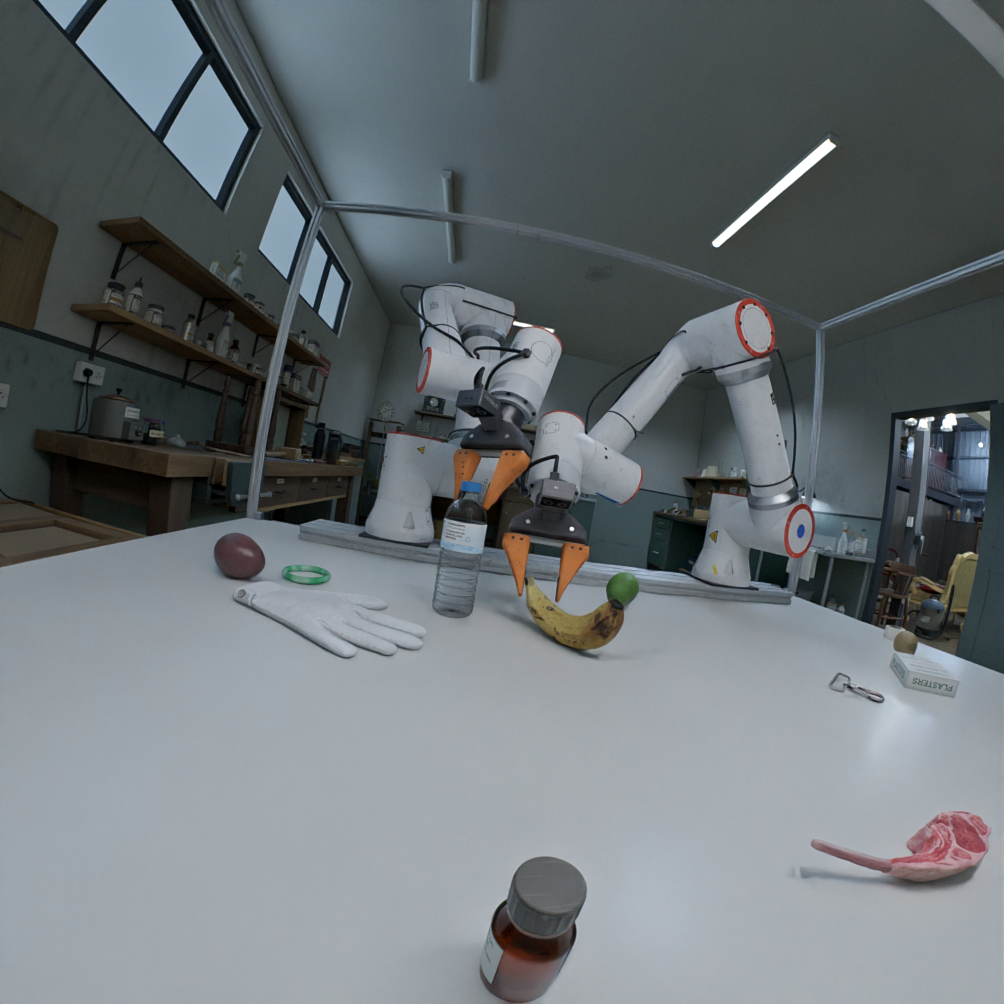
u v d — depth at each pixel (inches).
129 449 34.65
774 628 25.81
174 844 4.38
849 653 20.78
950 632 135.58
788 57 36.90
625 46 45.05
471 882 5.57
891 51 26.92
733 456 198.24
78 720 5.89
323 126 70.53
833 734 11.31
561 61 50.87
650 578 33.56
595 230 104.85
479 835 6.82
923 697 13.70
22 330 27.53
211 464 43.71
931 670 14.83
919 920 3.35
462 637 17.84
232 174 58.79
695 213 86.61
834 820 6.94
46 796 3.72
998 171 33.58
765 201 71.77
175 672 9.43
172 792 5.47
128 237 38.01
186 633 11.80
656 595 32.59
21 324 26.98
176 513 39.64
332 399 150.12
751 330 25.67
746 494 181.74
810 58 35.26
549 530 21.39
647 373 31.54
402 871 5.55
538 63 52.04
